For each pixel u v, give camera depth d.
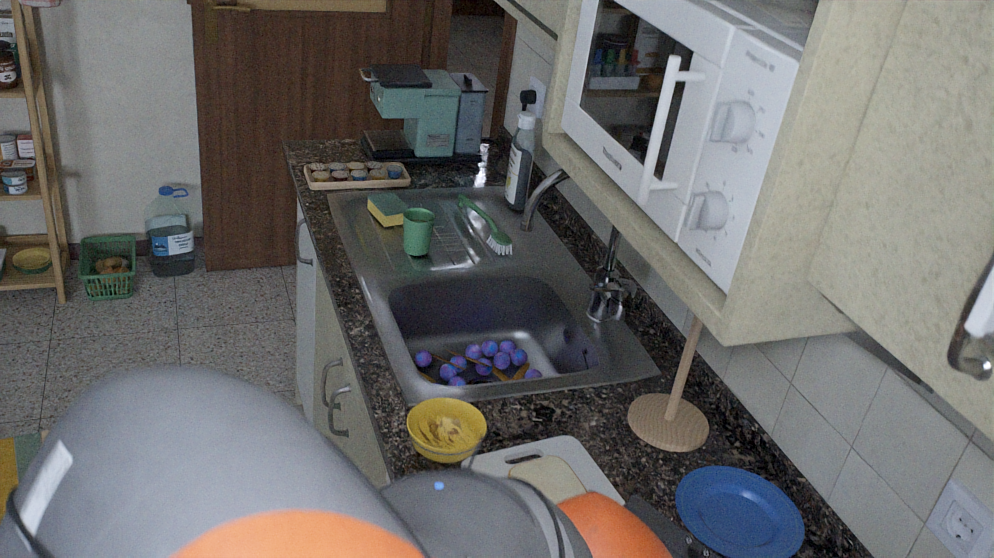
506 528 0.472
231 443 0.349
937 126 0.695
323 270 1.819
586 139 1.150
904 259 0.736
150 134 3.174
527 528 0.493
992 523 1.048
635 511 0.842
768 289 0.849
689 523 1.287
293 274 3.426
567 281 1.869
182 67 3.086
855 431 1.268
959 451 1.099
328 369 1.914
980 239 0.666
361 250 1.873
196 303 3.181
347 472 0.375
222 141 3.104
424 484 0.503
